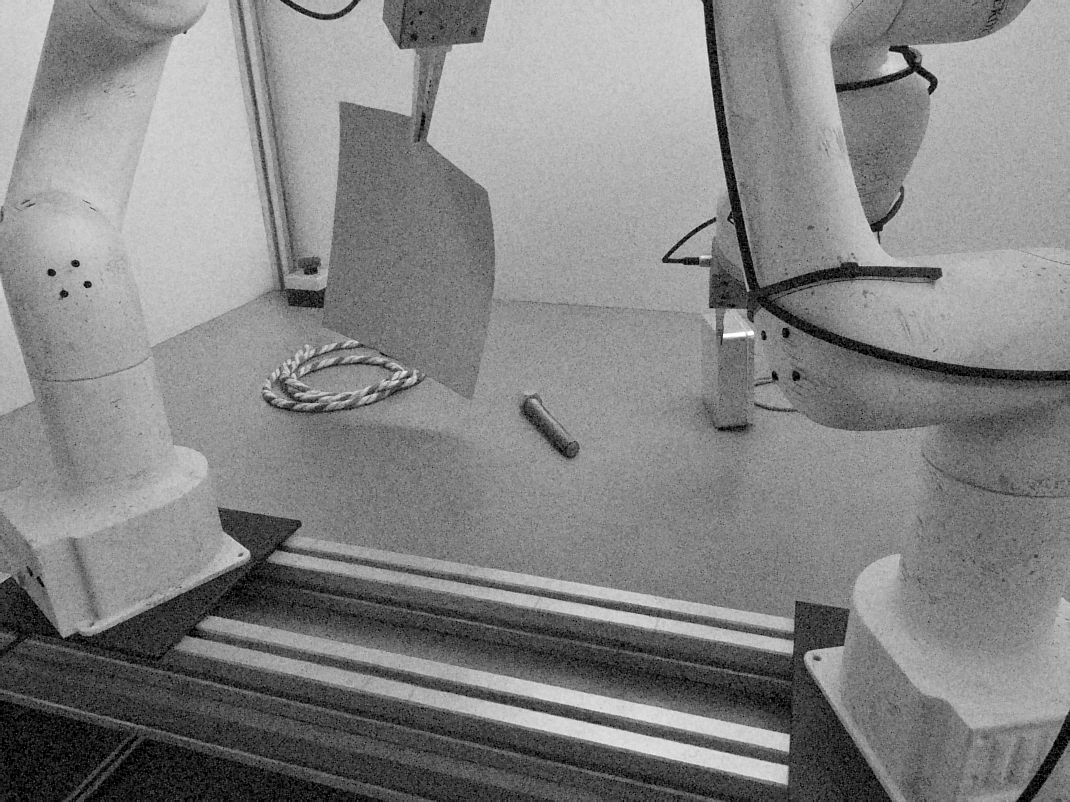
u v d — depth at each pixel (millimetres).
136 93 626
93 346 546
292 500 829
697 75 1228
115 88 614
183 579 615
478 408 1030
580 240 1382
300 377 1140
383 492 840
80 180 618
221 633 581
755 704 561
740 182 381
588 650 598
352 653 558
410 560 658
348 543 754
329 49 1382
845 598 665
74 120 608
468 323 894
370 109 822
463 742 516
